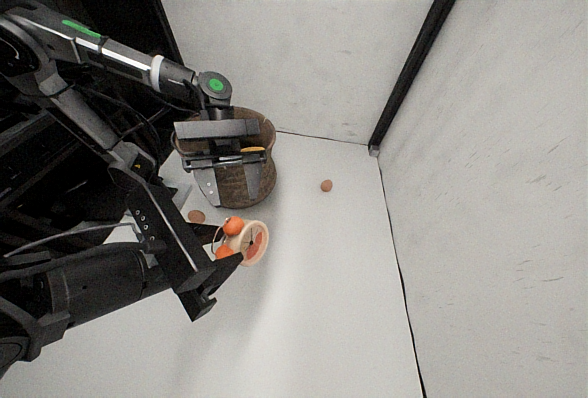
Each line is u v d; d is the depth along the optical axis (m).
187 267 0.165
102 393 0.368
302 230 0.617
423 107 0.575
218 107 0.346
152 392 0.376
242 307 0.476
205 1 0.557
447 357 0.376
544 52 0.284
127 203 0.198
